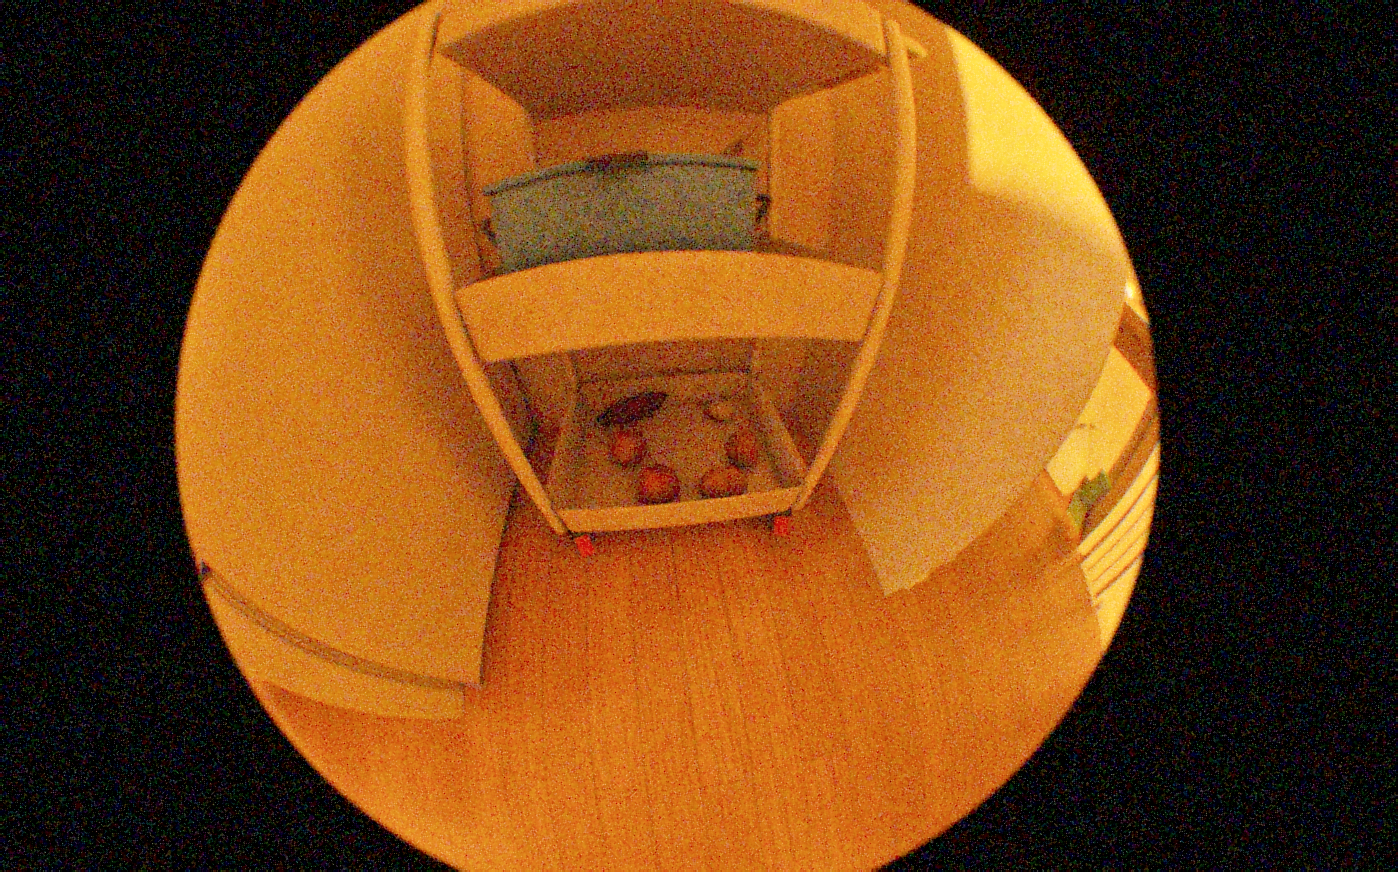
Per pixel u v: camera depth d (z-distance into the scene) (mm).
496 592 402
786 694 272
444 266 157
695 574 443
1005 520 379
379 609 146
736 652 337
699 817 115
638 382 630
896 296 319
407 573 208
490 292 175
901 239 158
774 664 313
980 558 340
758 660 322
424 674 161
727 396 675
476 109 197
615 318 207
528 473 326
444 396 334
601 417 609
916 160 161
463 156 265
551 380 644
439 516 295
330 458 133
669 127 303
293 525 74
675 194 163
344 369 151
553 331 208
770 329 223
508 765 159
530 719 238
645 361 638
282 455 74
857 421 475
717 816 113
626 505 465
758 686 290
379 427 206
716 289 196
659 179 154
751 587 418
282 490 69
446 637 230
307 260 70
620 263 177
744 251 197
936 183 155
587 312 200
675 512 402
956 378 236
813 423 648
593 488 492
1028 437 128
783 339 623
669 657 337
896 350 347
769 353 647
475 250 376
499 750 178
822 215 418
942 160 121
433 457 301
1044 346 93
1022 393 134
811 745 192
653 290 194
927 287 252
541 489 357
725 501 394
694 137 319
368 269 158
